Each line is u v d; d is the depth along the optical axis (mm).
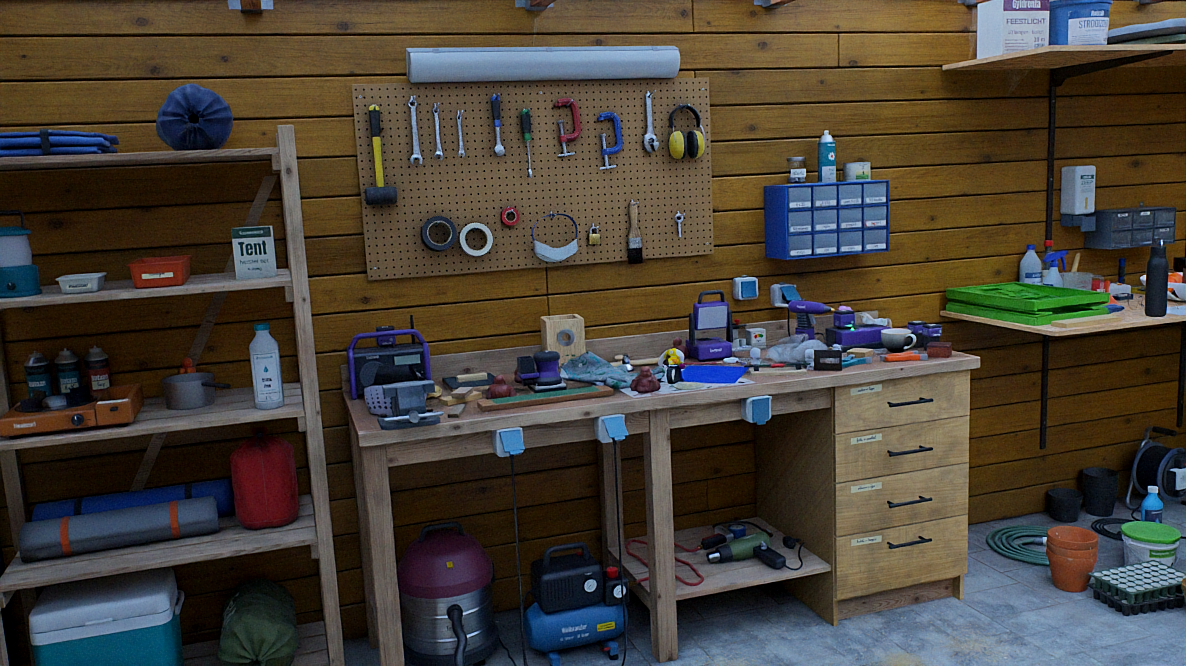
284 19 3079
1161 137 4234
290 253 2743
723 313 3494
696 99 3521
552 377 3131
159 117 2720
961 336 4054
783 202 3547
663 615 3146
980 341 4088
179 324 3109
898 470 3330
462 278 3371
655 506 3082
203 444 3185
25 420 2626
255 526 2953
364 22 3155
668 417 3053
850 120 3753
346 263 3243
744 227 3677
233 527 3007
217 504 3055
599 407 2930
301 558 3334
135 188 3016
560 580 3130
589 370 3343
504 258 3383
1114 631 3231
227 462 3215
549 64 3271
